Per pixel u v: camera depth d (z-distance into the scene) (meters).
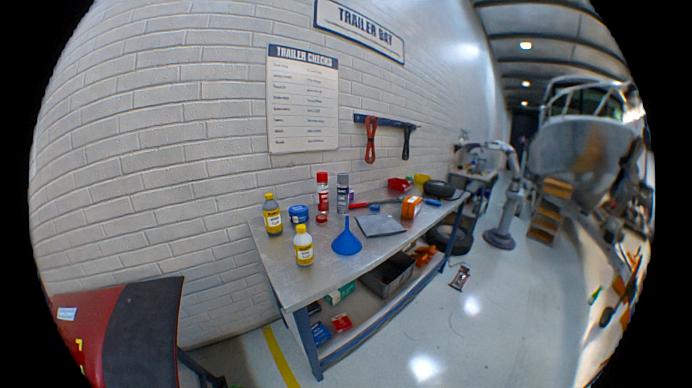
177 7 0.301
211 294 0.762
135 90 0.347
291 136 0.841
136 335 0.199
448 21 1.522
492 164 6.179
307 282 0.451
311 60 0.771
